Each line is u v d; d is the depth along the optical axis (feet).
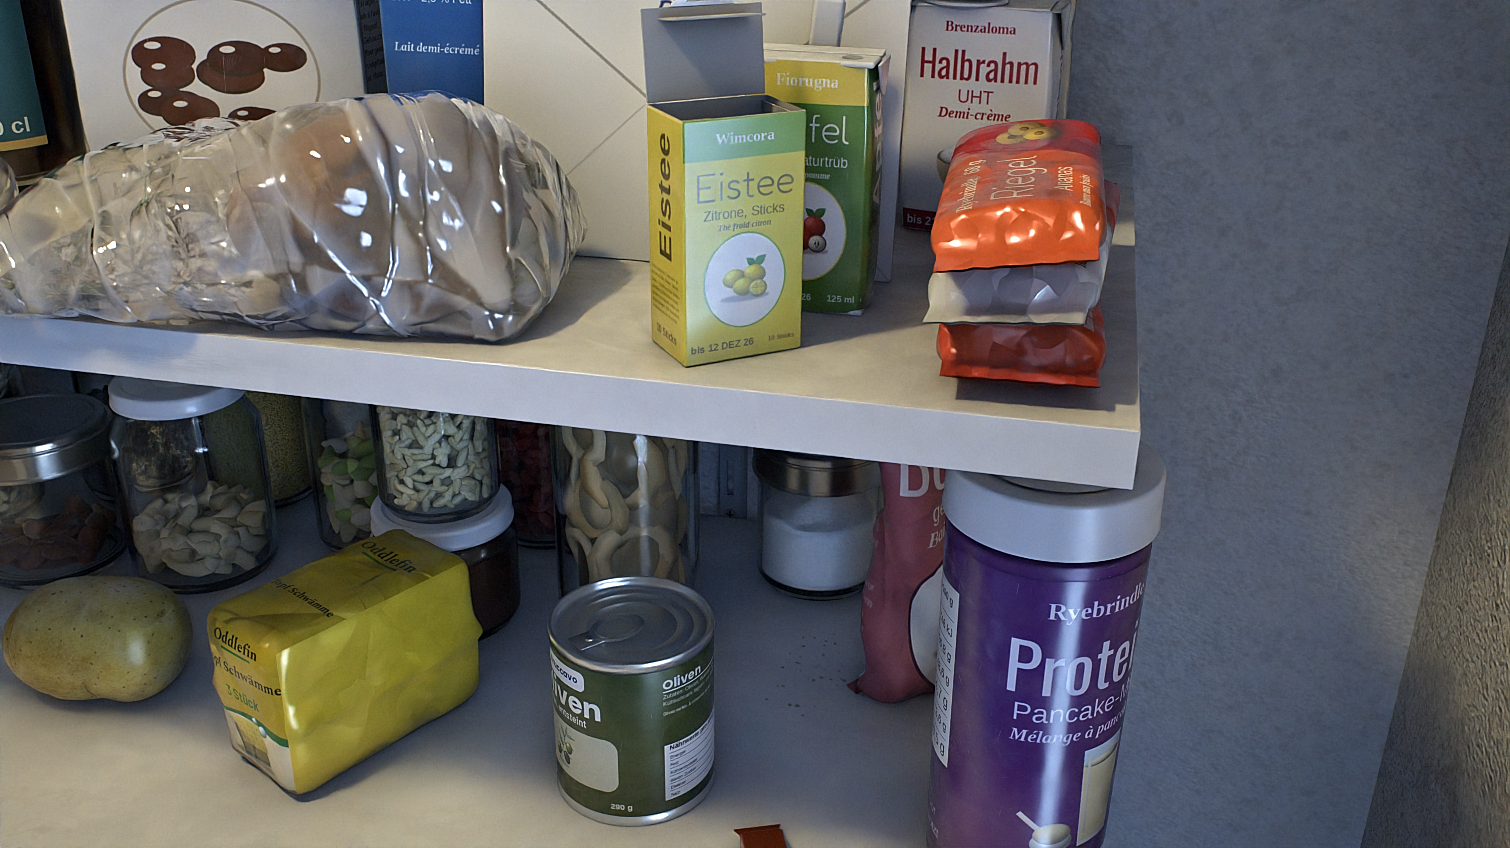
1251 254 2.452
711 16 1.362
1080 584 1.635
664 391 1.406
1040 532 1.606
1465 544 2.395
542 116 1.739
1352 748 2.797
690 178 1.355
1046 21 1.745
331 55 1.898
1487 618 2.236
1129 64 2.372
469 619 2.197
